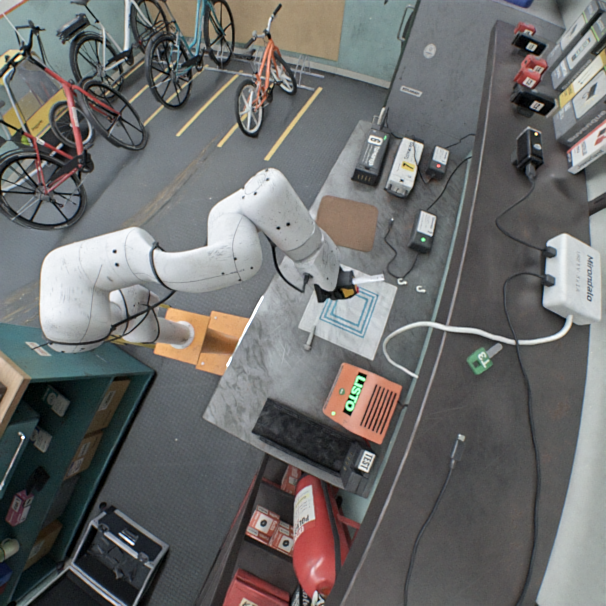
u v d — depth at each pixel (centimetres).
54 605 84.9
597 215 27.9
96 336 28.7
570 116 30.2
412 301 72.3
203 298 167.7
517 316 24.2
